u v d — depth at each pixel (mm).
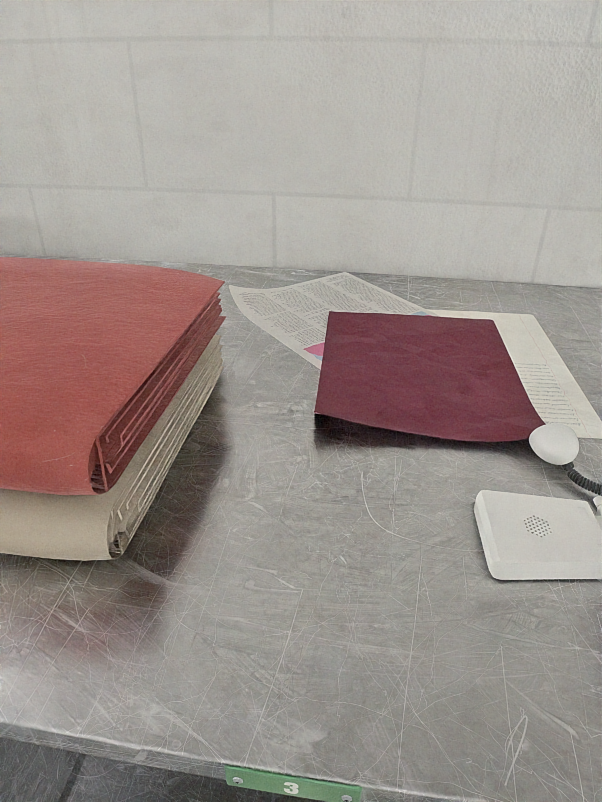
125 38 745
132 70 766
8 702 296
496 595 359
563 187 767
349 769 271
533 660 320
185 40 736
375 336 673
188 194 851
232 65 745
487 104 726
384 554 388
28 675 310
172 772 789
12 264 549
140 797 760
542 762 273
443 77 717
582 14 657
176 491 441
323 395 561
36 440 314
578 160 745
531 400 556
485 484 450
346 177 804
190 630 336
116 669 314
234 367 610
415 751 278
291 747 279
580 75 692
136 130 810
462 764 272
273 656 322
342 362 619
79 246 925
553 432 460
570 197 773
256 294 772
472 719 291
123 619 342
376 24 696
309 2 693
